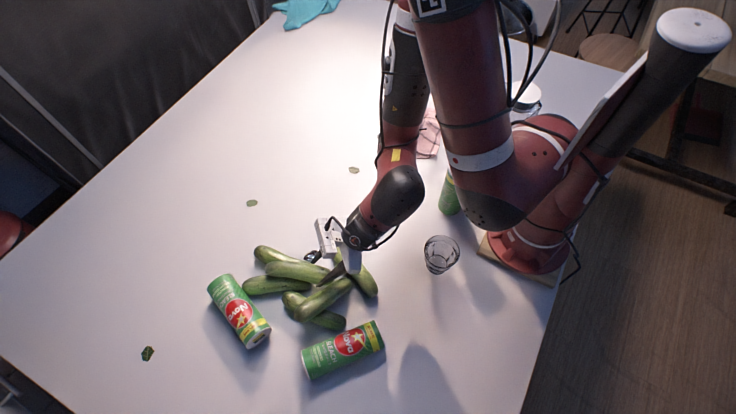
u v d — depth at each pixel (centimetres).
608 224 188.4
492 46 49.7
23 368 88.2
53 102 120.3
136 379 86.6
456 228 104.7
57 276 99.3
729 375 153.8
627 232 186.0
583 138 55.9
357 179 113.4
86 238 104.7
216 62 170.6
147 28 136.4
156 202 110.3
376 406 83.1
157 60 145.4
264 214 107.8
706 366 155.6
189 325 92.4
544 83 132.8
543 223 84.0
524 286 96.2
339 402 83.6
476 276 97.7
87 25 119.6
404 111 74.3
